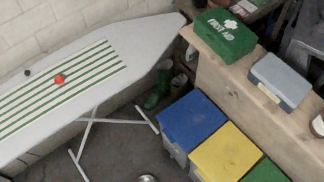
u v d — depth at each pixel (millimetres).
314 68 2271
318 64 2300
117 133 1732
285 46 2199
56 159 1552
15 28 842
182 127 1285
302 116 806
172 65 1680
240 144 1252
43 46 1010
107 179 1523
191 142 1239
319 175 979
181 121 1305
